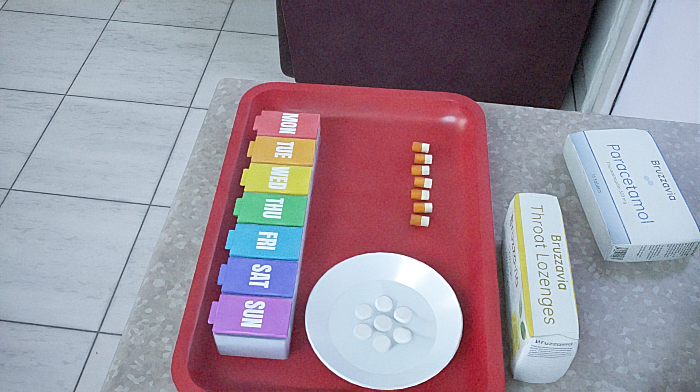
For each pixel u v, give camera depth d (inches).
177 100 76.01
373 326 16.64
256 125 19.76
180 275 17.84
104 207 66.19
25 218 65.15
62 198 66.80
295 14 68.95
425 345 16.34
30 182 68.01
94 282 60.78
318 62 73.04
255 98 21.00
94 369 55.53
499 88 72.65
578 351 16.68
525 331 15.02
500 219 19.23
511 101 73.74
